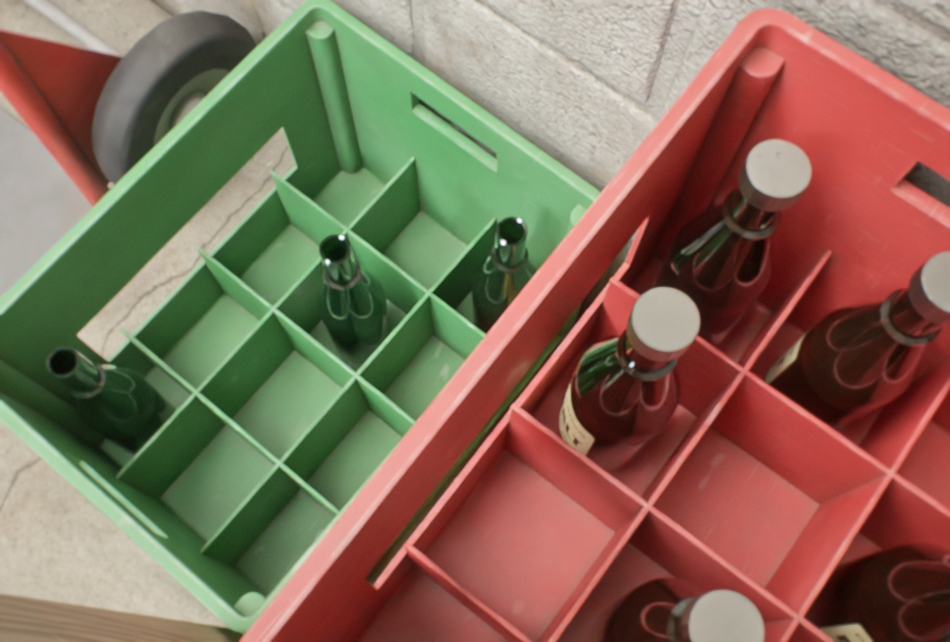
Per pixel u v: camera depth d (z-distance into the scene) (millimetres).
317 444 878
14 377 750
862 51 481
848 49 486
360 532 398
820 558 558
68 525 932
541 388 635
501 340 420
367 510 398
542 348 519
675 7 549
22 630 332
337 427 898
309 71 852
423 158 900
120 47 1099
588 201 743
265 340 893
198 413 872
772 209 484
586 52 635
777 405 570
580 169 767
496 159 819
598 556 639
